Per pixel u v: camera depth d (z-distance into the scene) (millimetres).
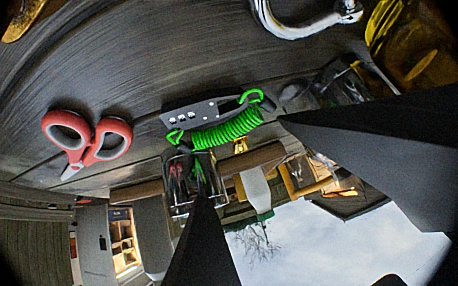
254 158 252
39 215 271
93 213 1454
